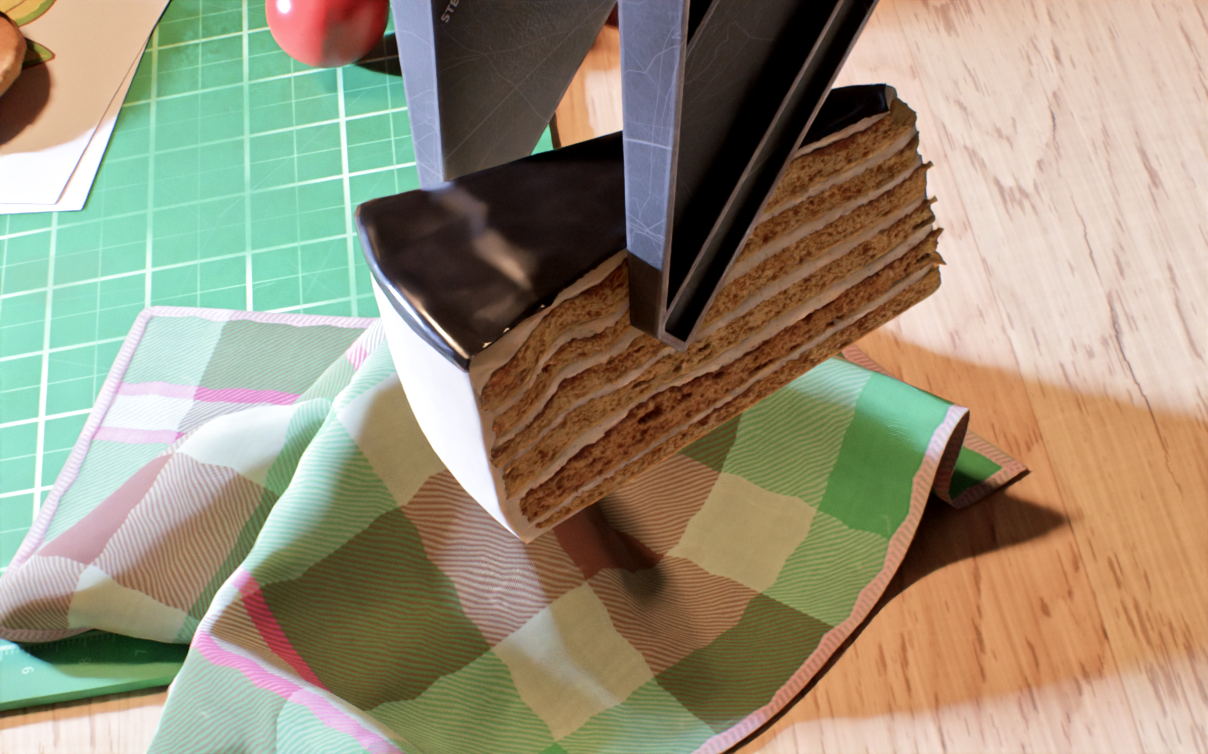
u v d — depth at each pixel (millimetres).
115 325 717
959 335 677
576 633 600
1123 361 663
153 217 749
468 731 596
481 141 503
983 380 664
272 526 614
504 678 601
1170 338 667
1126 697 585
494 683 601
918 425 621
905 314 685
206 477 640
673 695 597
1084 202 709
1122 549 617
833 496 630
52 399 698
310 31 767
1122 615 603
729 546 632
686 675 600
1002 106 743
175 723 596
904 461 622
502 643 602
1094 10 770
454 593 606
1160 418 647
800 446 635
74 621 625
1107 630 600
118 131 781
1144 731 578
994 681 594
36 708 624
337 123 770
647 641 601
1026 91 746
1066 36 763
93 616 622
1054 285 686
